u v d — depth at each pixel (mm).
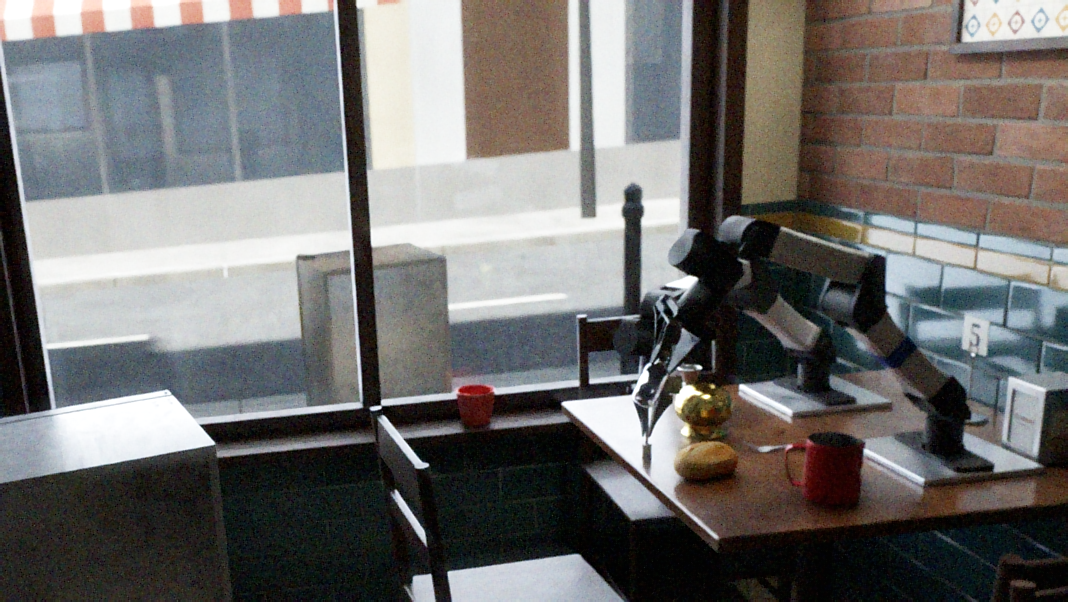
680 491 1942
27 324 2971
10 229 2898
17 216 2890
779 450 2090
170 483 2102
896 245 2483
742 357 3008
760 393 2398
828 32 2670
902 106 2413
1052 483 1830
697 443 2004
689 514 1848
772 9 2754
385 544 3113
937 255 2343
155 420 2300
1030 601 1291
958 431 1927
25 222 2915
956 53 2193
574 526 3126
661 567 3177
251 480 3040
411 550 3122
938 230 2331
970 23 2160
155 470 2086
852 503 1823
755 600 3034
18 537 2038
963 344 2149
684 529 3146
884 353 1872
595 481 2801
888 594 2650
